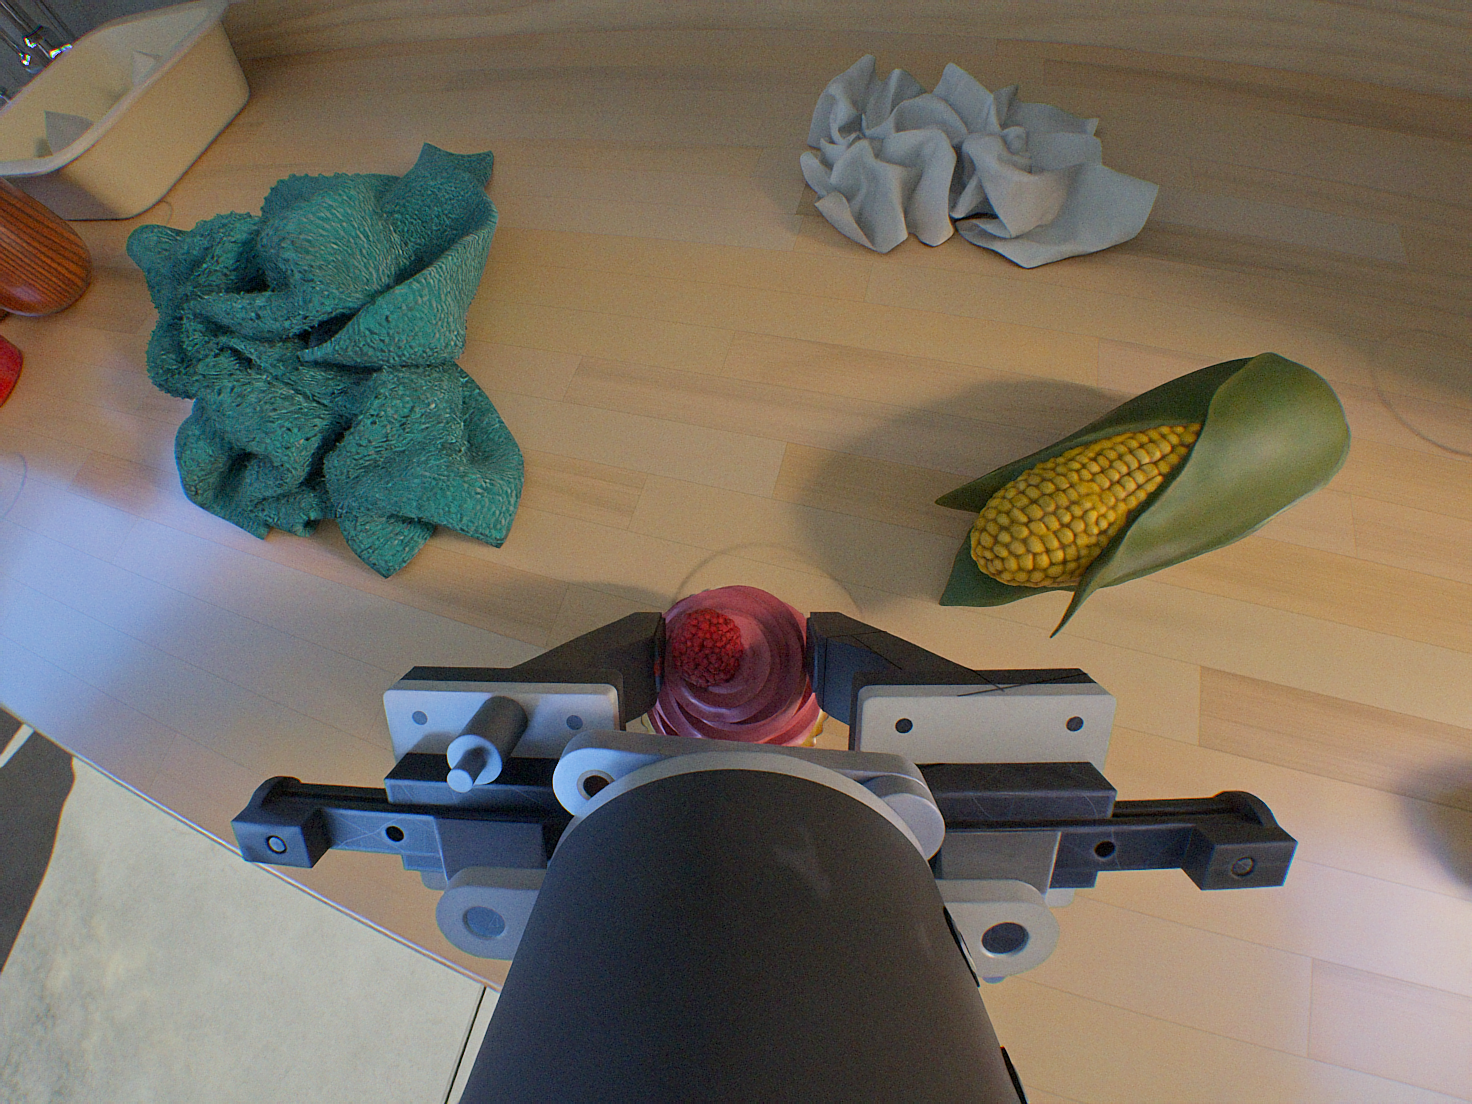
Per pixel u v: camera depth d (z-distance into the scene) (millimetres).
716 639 149
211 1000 1023
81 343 375
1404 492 208
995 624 214
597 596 242
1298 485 173
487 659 238
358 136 417
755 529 243
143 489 307
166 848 1154
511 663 236
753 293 293
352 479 245
